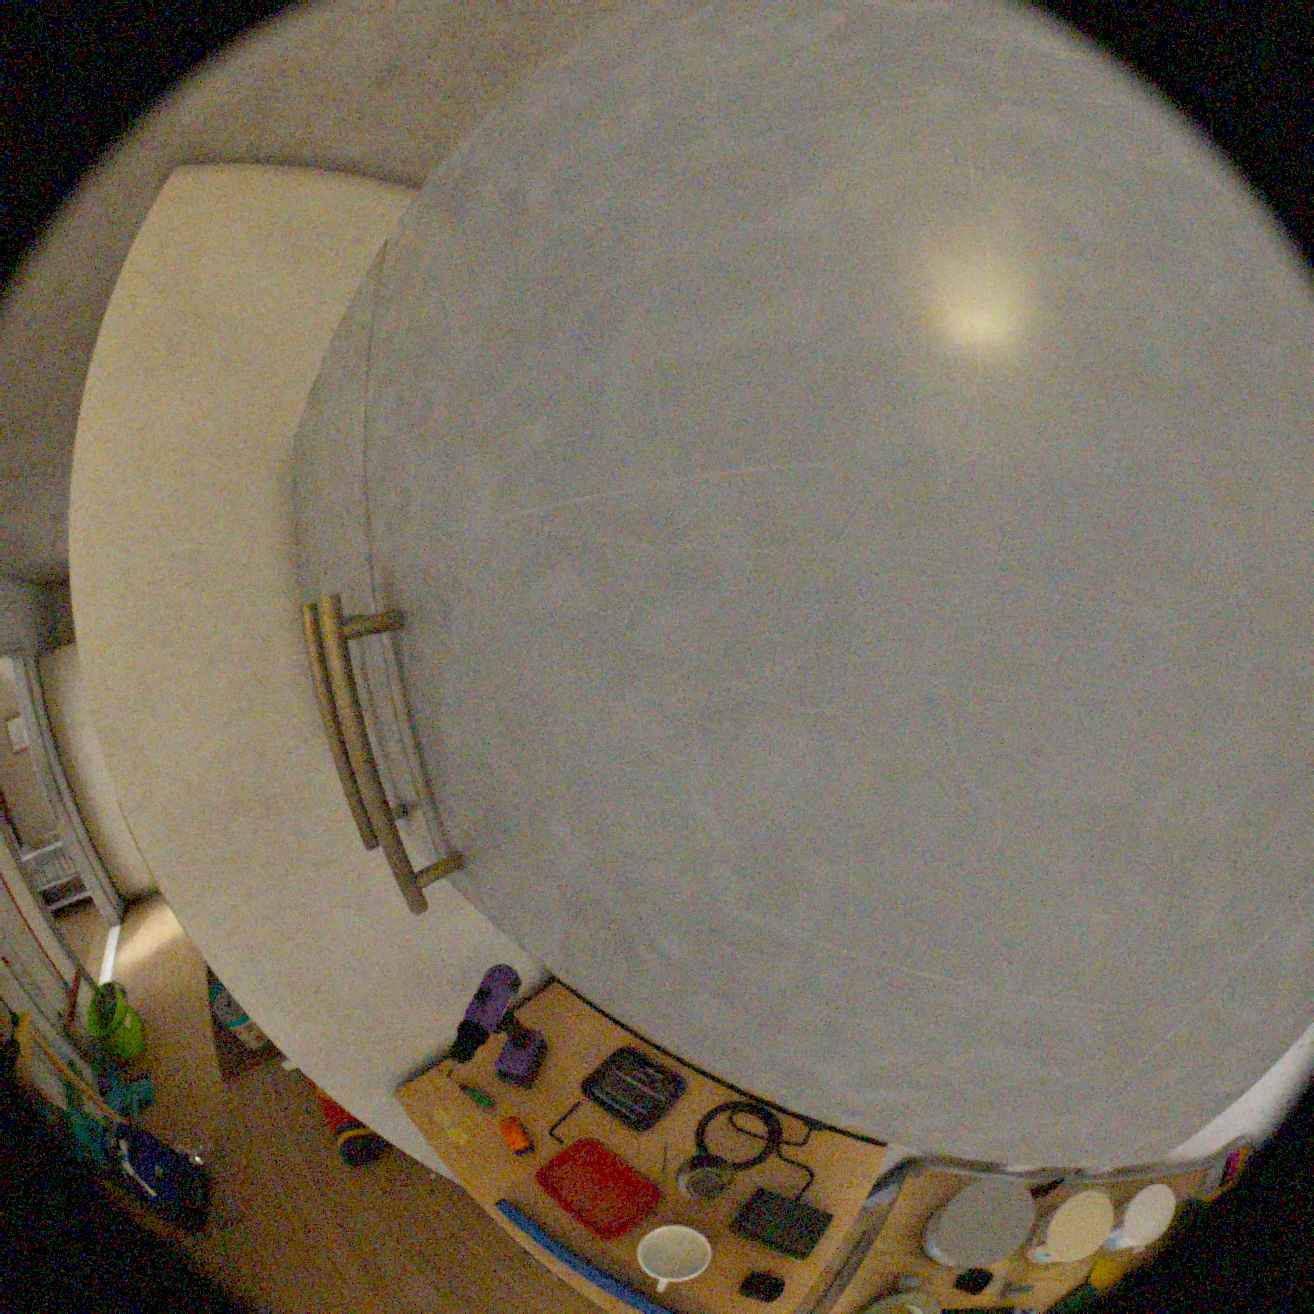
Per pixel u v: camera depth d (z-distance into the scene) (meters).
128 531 0.226
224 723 0.365
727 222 0.051
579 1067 0.602
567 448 0.087
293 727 0.447
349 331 0.185
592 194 0.063
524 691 0.118
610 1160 0.401
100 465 0.166
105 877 1.075
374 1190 0.492
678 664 0.083
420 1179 0.606
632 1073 0.588
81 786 1.045
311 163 0.192
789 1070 0.092
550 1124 0.472
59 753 0.902
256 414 0.337
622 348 0.072
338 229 0.310
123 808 0.230
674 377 0.067
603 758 0.103
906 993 0.066
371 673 0.227
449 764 0.171
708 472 0.069
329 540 0.254
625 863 0.109
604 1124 0.480
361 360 0.169
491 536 0.112
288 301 0.309
